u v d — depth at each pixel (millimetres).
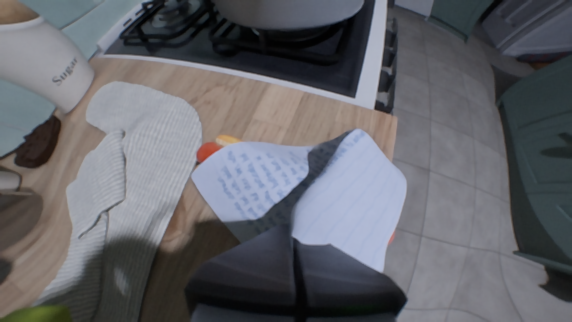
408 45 1619
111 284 137
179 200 178
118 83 259
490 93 1357
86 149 214
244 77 242
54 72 188
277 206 124
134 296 134
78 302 122
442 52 1586
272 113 215
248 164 132
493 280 713
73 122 242
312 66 256
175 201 174
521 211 811
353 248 84
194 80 247
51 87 196
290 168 135
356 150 120
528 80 906
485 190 987
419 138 1192
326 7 200
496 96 1344
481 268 757
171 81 251
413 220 978
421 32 1732
